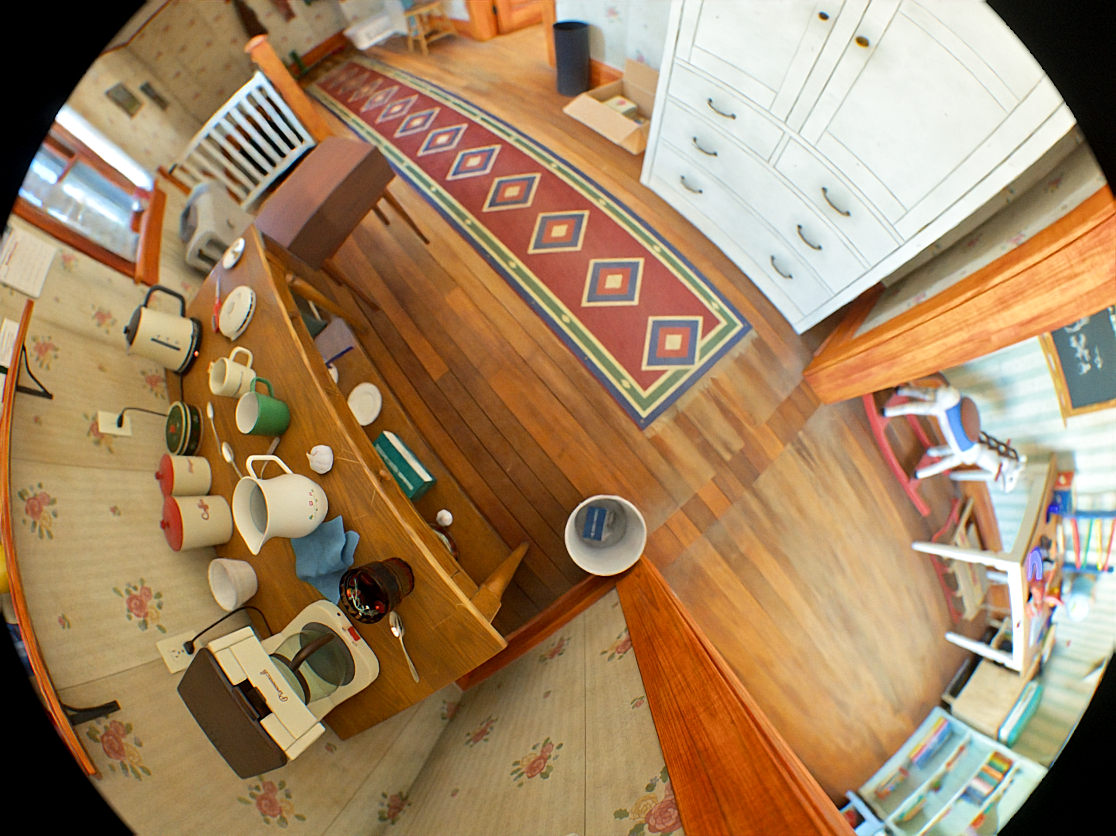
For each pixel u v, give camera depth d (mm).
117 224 405
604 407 1322
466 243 1440
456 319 1395
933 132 309
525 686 789
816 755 1041
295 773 333
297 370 595
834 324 1317
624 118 1287
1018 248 254
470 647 519
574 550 1062
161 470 454
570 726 505
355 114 1661
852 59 333
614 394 1321
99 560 221
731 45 558
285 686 306
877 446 1240
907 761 843
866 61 307
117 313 462
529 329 1373
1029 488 659
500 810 347
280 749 217
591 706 531
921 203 482
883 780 846
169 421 541
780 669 1148
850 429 1258
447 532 1088
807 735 1073
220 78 1205
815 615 1173
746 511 1248
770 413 1287
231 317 587
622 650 659
